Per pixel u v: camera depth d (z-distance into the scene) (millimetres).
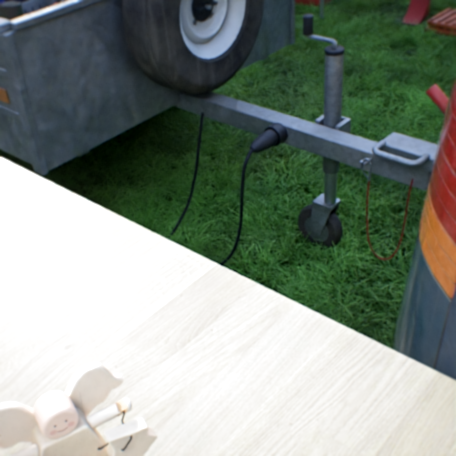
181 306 750
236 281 779
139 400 645
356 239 2170
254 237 2221
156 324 729
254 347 692
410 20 3780
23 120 1754
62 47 1752
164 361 684
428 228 831
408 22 3774
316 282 1990
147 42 1794
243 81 3248
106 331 725
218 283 778
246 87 3149
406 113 2859
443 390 633
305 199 2411
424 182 1693
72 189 2513
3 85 1775
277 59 3417
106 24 1835
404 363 662
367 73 3238
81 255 837
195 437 607
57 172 2636
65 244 858
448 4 3874
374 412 617
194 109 2137
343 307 1910
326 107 1865
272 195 2428
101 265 819
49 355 701
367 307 1913
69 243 860
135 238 860
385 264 2060
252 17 2043
